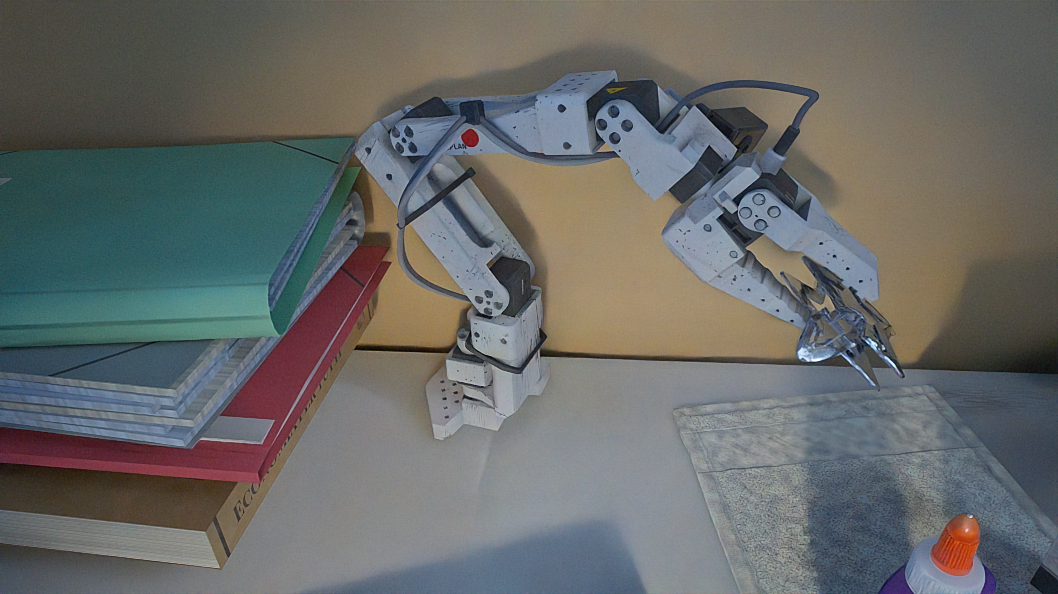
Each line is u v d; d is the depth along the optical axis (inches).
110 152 20.79
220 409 14.75
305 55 20.53
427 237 18.29
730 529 18.15
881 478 19.42
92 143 22.69
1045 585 12.91
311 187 17.63
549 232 22.83
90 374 13.44
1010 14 18.24
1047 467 19.80
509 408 20.42
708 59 19.53
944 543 11.31
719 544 17.97
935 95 19.47
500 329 18.78
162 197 17.29
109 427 14.06
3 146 23.05
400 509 19.23
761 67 19.51
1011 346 23.46
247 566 17.84
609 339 24.84
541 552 17.93
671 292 23.59
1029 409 21.79
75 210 16.78
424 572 17.54
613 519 18.73
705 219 15.16
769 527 18.16
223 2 19.95
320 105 21.29
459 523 18.77
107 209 16.74
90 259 14.52
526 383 20.68
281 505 19.47
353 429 21.94
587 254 23.13
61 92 21.86
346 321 19.49
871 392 22.38
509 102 16.84
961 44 18.72
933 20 18.48
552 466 20.39
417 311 24.98
